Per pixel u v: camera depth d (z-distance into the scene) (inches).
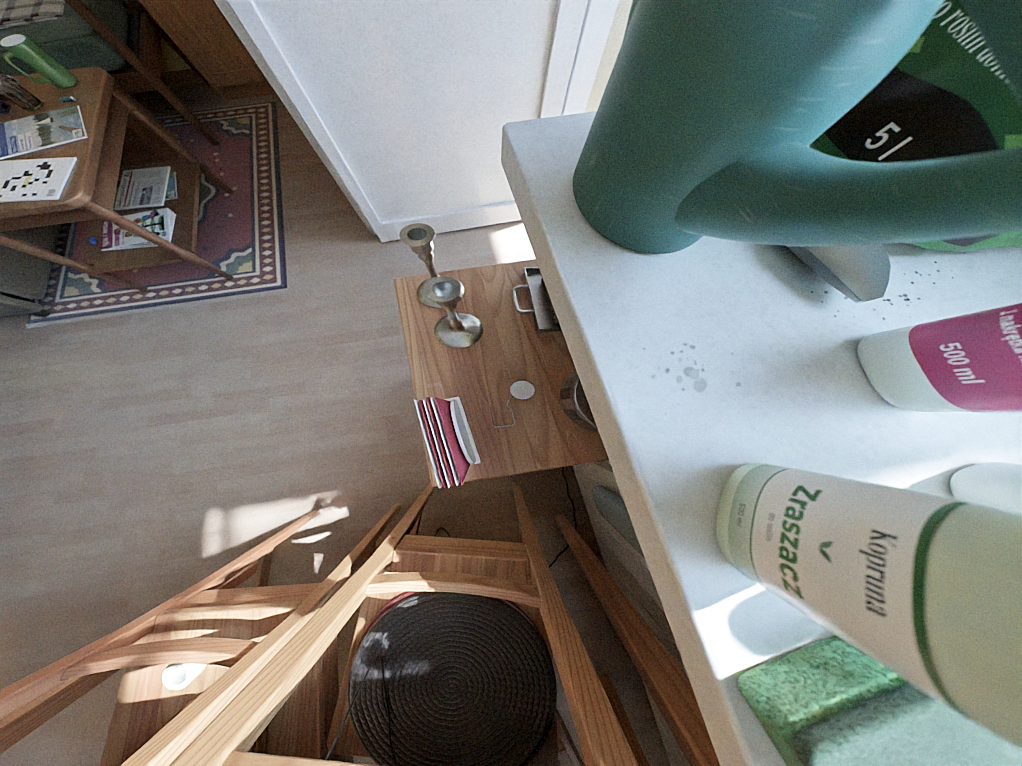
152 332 43.17
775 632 5.20
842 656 4.78
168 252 39.00
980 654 2.59
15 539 35.39
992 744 3.81
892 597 3.16
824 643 5.04
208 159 52.92
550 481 35.88
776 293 7.16
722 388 6.50
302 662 9.60
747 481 5.41
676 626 6.03
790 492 4.64
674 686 12.79
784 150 4.32
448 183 37.67
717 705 5.21
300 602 18.23
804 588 3.97
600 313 7.11
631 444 6.20
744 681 4.89
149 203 41.08
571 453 13.92
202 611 17.95
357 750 15.78
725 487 5.76
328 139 29.04
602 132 6.03
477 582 15.13
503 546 20.29
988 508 3.10
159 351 42.25
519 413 14.53
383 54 23.59
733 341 6.82
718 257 7.50
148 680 16.89
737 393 6.46
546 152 8.70
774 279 7.27
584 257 7.59
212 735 7.15
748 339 6.83
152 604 33.07
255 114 56.12
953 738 3.83
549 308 16.14
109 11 41.42
